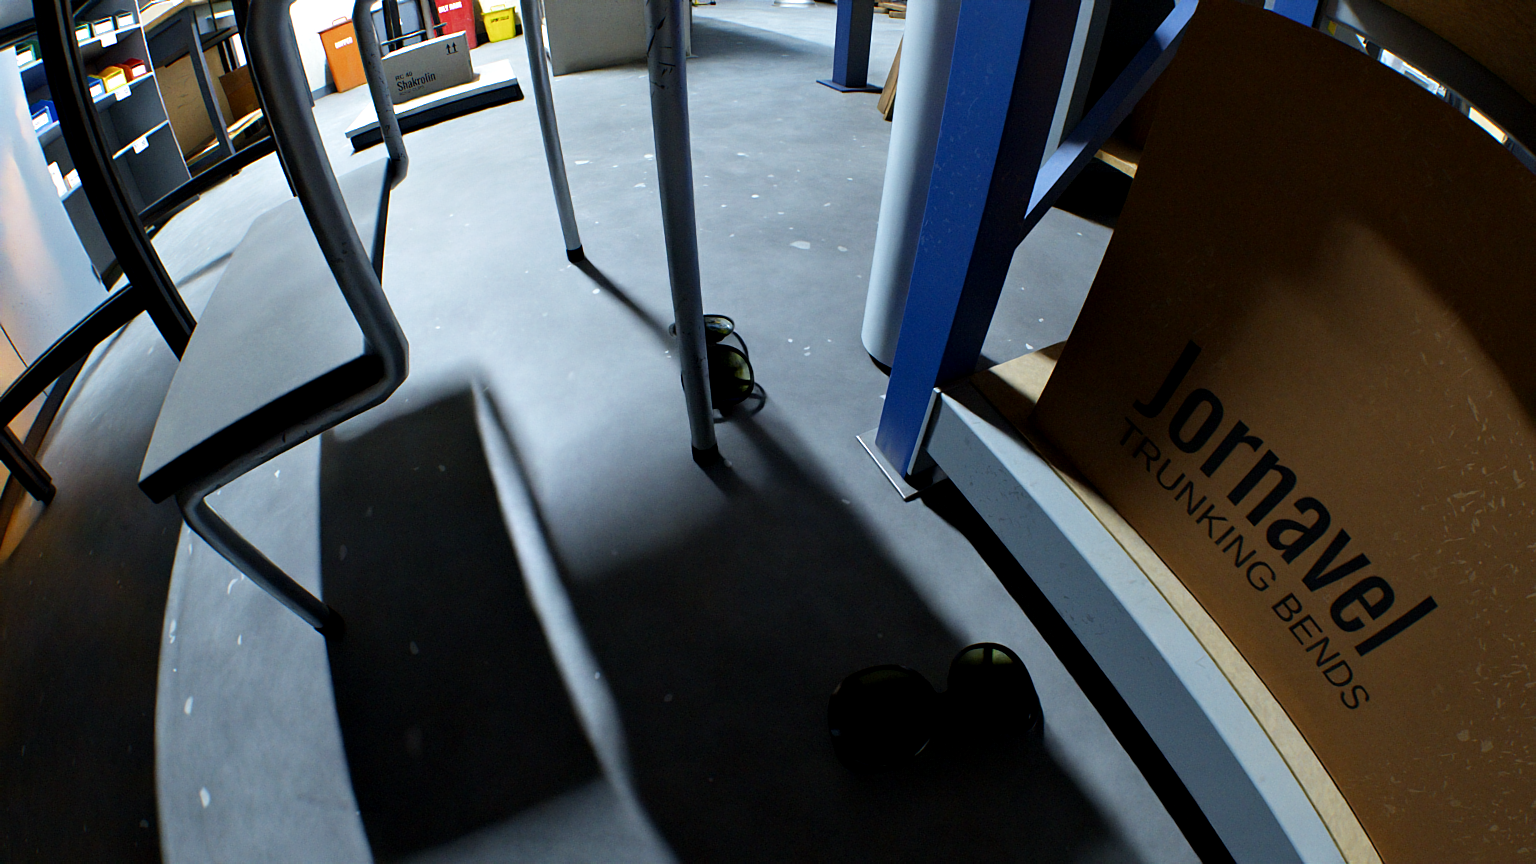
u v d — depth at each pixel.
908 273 0.471
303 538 0.401
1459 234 0.088
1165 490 0.274
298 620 0.348
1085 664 0.364
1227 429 0.225
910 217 0.433
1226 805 0.214
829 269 0.702
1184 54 0.166
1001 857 0.275
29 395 0.267
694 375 0.400
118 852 0.138
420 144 1.190
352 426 0.497
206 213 1.136
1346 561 0.173
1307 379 0.176
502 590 0.391
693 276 0.337
